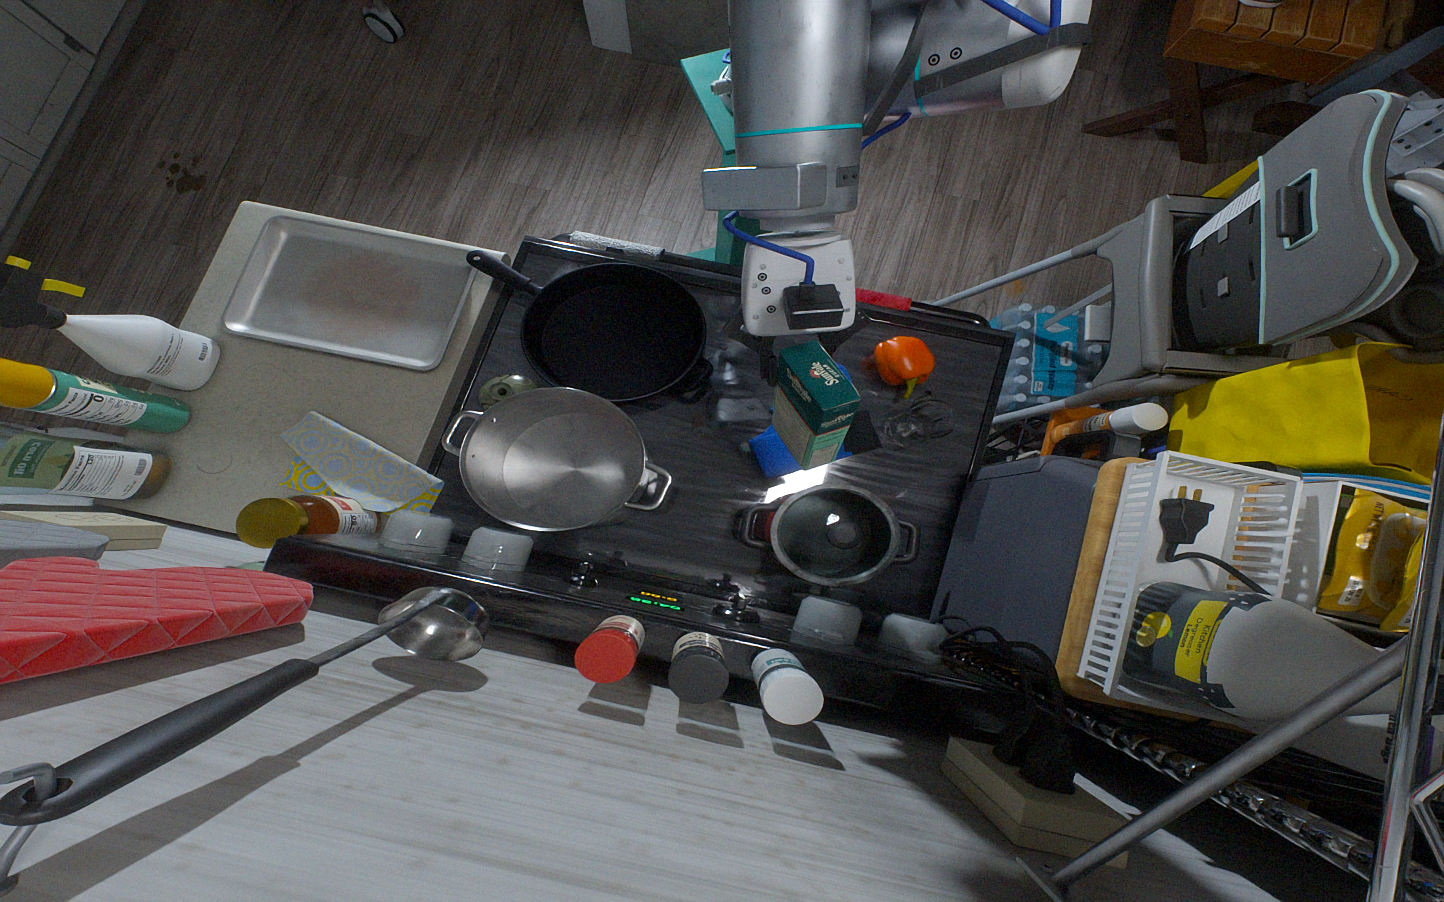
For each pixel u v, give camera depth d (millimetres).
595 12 1846
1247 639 380
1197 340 1024
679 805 335
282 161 1919
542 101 1955
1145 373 1069
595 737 407
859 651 616
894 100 449
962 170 1925
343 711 364
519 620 571
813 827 343
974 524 760
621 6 1803
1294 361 876
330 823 253
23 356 1818
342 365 877
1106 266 1879
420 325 885
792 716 455
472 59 1977
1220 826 498
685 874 271
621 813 313
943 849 349
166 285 1855
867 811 380
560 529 695
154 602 383
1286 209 799
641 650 567
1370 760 393
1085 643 494
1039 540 607
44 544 468
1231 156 1937
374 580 576
